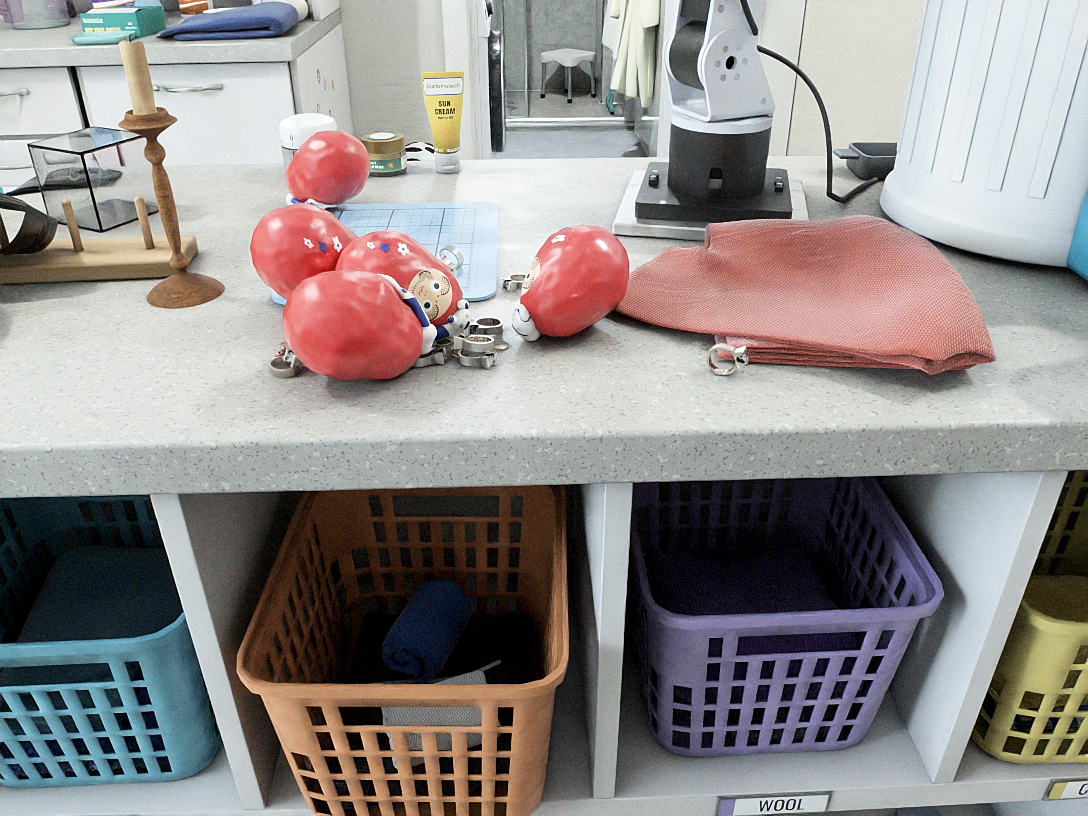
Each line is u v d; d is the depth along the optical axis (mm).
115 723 689
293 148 942
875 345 567
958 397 552
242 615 676
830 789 735
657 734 760
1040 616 647
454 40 2443
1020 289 700
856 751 767
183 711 698
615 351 608
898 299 602
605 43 4650
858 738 760
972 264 747
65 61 1841
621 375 578
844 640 740
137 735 699
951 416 532
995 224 734
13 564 864
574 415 535
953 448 534
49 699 668
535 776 677
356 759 739
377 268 578
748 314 620
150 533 888
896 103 2593
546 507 818
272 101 1924
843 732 782
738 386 565
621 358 599
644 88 4209
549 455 524
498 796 679
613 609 619
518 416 534
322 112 2146
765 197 818
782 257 681
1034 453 538
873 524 785
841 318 608
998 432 529
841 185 944
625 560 596
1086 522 900
